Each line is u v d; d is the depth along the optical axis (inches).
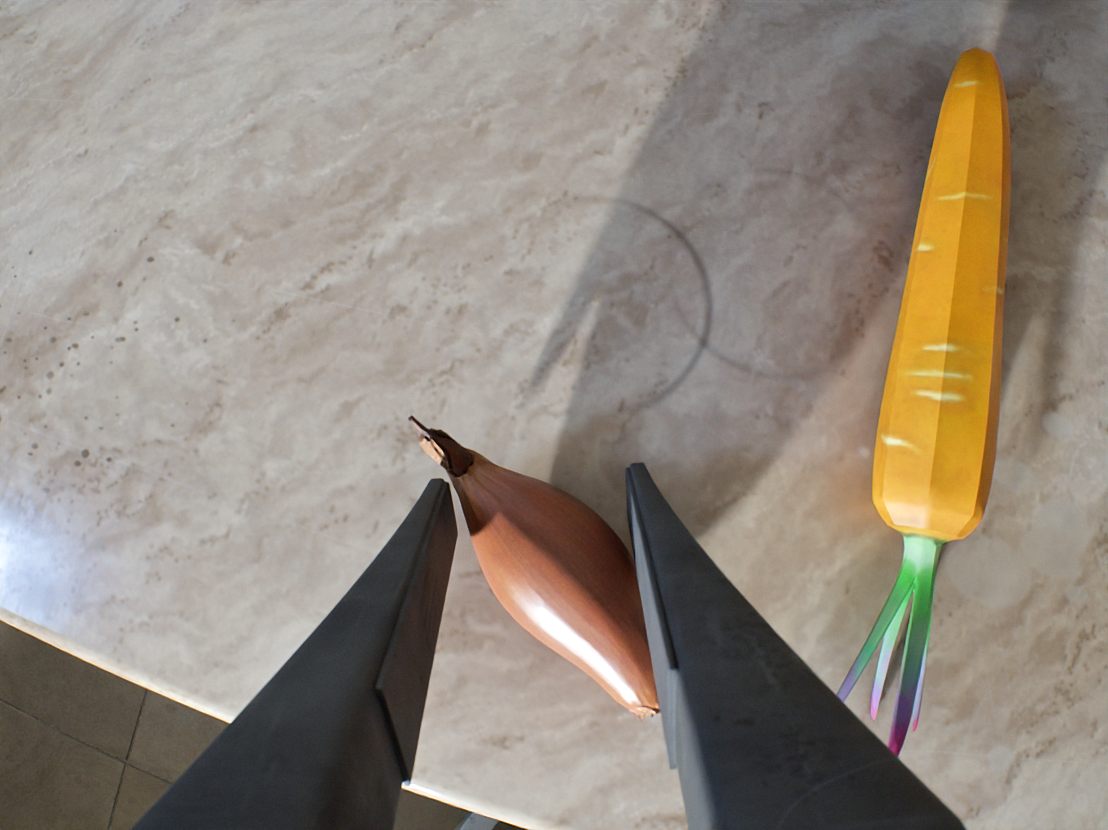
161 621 6.71
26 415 7.02
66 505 6.88
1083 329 7.39
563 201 7.50
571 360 7.21
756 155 7.63
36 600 6.71
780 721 3.34
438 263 7.36
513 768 6.56
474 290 7.32
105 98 7.66
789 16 7.96
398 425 7.08
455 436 7.07
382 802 3.72
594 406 7.14
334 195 7.47
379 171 7.52
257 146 7.56
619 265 7.39
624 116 7.68
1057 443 7.17
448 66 7.75
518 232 7.43
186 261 7.33
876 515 7.01
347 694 3.76
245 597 6.77
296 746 3.39
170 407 7.07
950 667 6.77
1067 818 6.51
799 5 7.99
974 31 8.01
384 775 3.82
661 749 6.61
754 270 7.41
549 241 7.42
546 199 7.50
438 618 5.48
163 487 6.93
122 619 6.70
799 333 7.30
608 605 5.79
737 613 4.20
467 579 6.84
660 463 7.06
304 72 7.72
